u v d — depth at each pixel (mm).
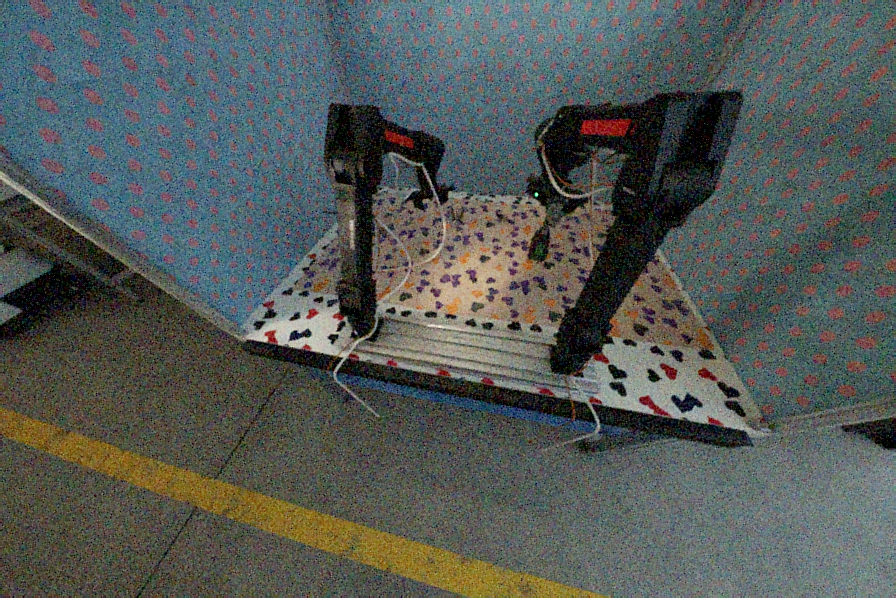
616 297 362
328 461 1045
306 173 810
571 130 383
